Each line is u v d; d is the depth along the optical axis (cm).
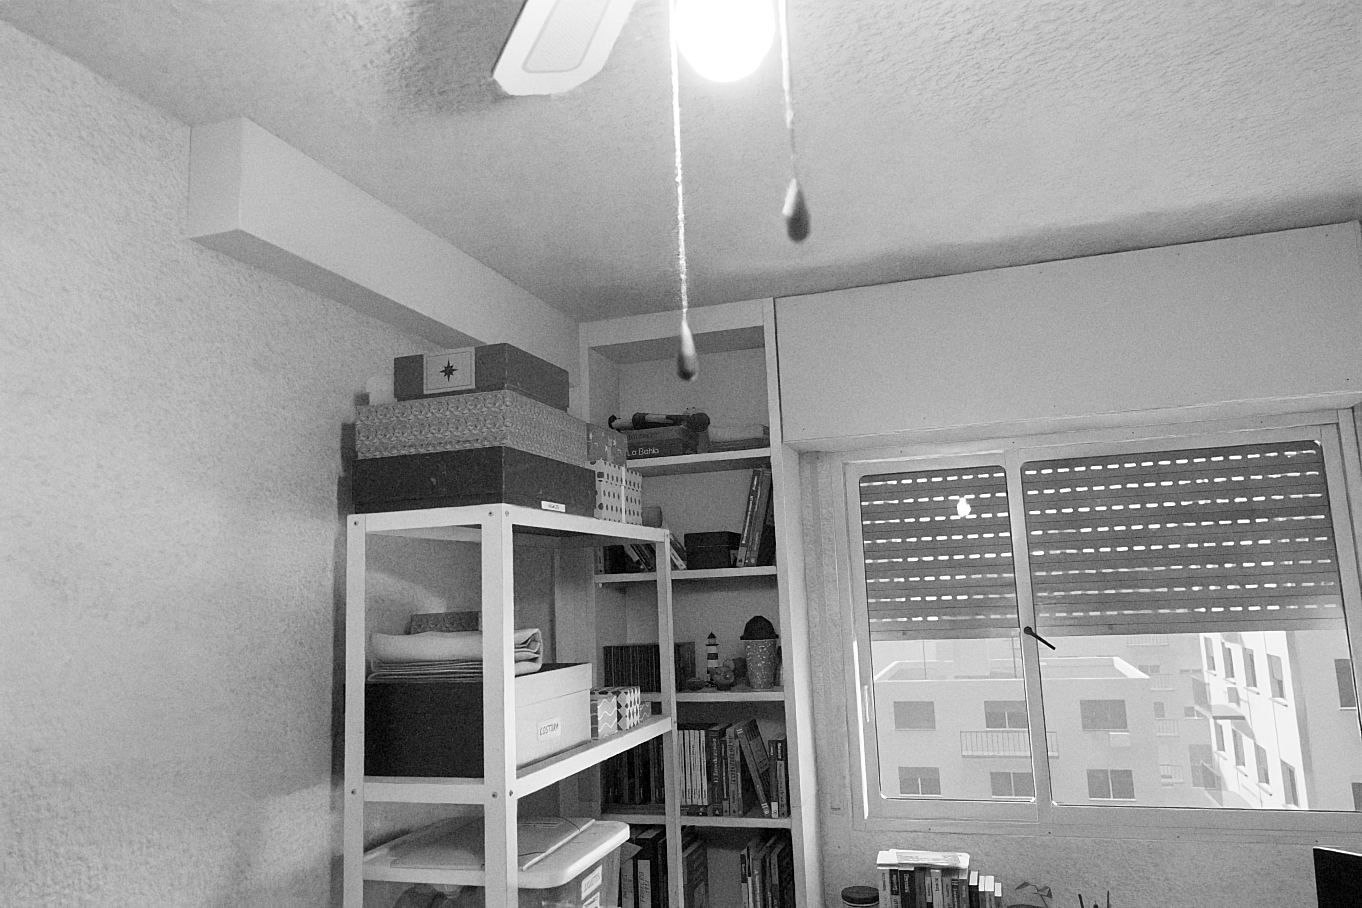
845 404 251.4
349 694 167.1
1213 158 186.1
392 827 192.8
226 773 153.5
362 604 168.6
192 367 153.9
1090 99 161.1
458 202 191.8
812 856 248.7
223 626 155.5
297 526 174.0
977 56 146.5
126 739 136.7
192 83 144.9
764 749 261.6
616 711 210.7
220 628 154.8
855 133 169.7
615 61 143.7
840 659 267.0
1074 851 243.3
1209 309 227.9
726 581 279.0
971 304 244.9
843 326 254.3
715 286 251.0
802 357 256.6
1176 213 213.7
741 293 257.8
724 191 191.9
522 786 162.2
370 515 170.8
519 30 96.3
